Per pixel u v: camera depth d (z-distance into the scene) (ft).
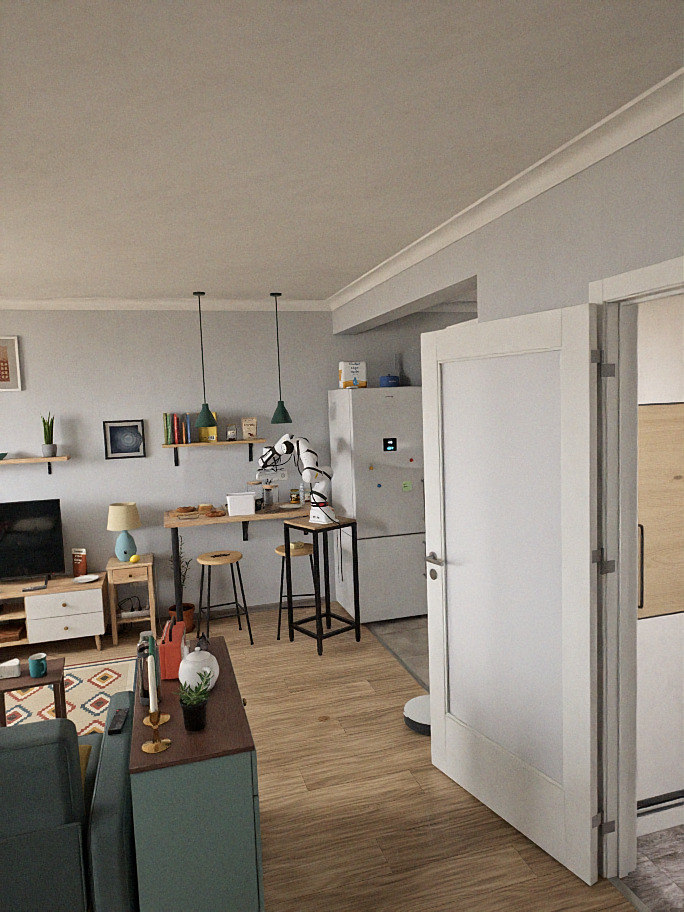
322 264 12.502
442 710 9.370
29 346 15.111
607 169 6.626
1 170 7.048
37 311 15.105
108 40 4.640
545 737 7.692
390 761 9.861
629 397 6.916
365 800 8.925
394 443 15.508
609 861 7.311
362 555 15.485
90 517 15.791
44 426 14.981
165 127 6.119
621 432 6.872
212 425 15.192
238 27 4.540
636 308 6.857
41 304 15.055
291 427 17.101
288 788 9.268
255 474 16.912
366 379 16.596
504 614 8.150
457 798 8.892
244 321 16.531
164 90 5.403
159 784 5.741
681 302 7.797
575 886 7.231
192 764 5.815
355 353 17.469
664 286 5.935
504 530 8.033
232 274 13.141
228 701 6.844
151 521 16.224
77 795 5.691
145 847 5.747
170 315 15.987
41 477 15.399
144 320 15.817
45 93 5.379
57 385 15.351
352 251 11.504
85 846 5.923
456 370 8.601
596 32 4.772
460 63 5.144
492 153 7.085
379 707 11.601
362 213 9.182
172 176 7.426
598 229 6.814
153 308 15.820
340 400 15.984
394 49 4.901
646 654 8.043
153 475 16.154
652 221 6.077
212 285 14.264
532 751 7.900
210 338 16.313
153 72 5.107
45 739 5.512
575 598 7.064
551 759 7.634
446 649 9.217
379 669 13.233
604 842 7.295
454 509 8.862
